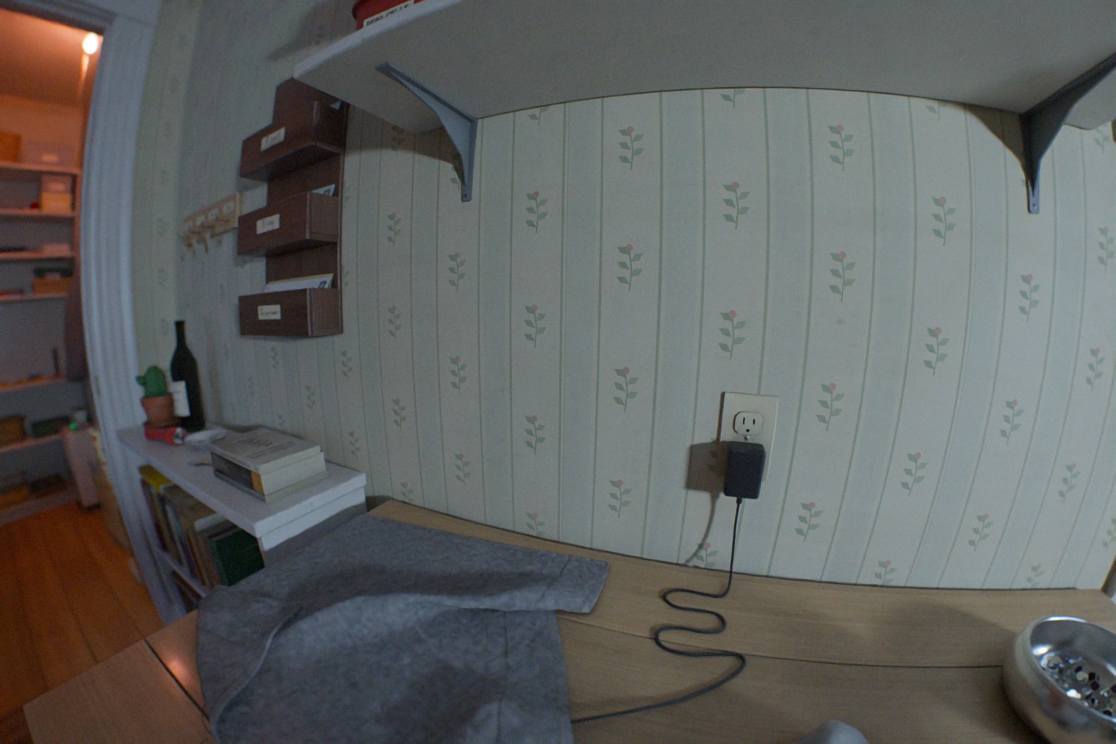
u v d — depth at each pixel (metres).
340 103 0.613
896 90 0.339
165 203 0.894
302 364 0.766
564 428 0.578
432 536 0.579
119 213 0.759
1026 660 0.210
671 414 0.521
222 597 0.367
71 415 1.678
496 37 0.340
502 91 0.458
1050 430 0.338
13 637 0.638
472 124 0.543
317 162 0.656
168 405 0.845
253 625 0.342
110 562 1.203
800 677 0.316
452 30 0.322
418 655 0.351
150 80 0.735
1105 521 0.307
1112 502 0.301
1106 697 0.154
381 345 0.674
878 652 0.326
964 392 0.382
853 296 0.418
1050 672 0.211
